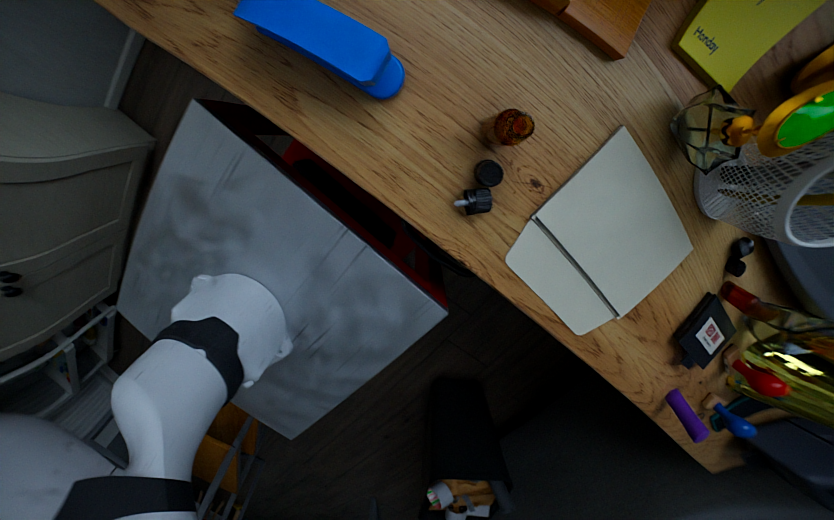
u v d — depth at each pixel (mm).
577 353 306
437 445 956
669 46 174
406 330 421
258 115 437
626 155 215
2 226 485
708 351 275
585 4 162
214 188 355
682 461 544
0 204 463
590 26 170
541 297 279
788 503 415
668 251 245
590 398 978
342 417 1451
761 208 184
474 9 188
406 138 232
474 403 1137
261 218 368
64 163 541
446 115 222
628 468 683
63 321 815
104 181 759
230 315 347
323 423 1485
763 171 154
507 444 1169
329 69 206
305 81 218
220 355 301
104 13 611
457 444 947
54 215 594
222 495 2112
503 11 186
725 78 168
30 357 977
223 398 300
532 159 231
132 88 857
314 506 1952
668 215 231
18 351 667
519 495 949
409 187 248
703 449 399
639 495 588
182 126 324
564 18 177
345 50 163
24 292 602
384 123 228
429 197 250
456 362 1250
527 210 248
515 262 267
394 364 1277
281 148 943
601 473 752
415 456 1553
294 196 354
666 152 214
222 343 310
